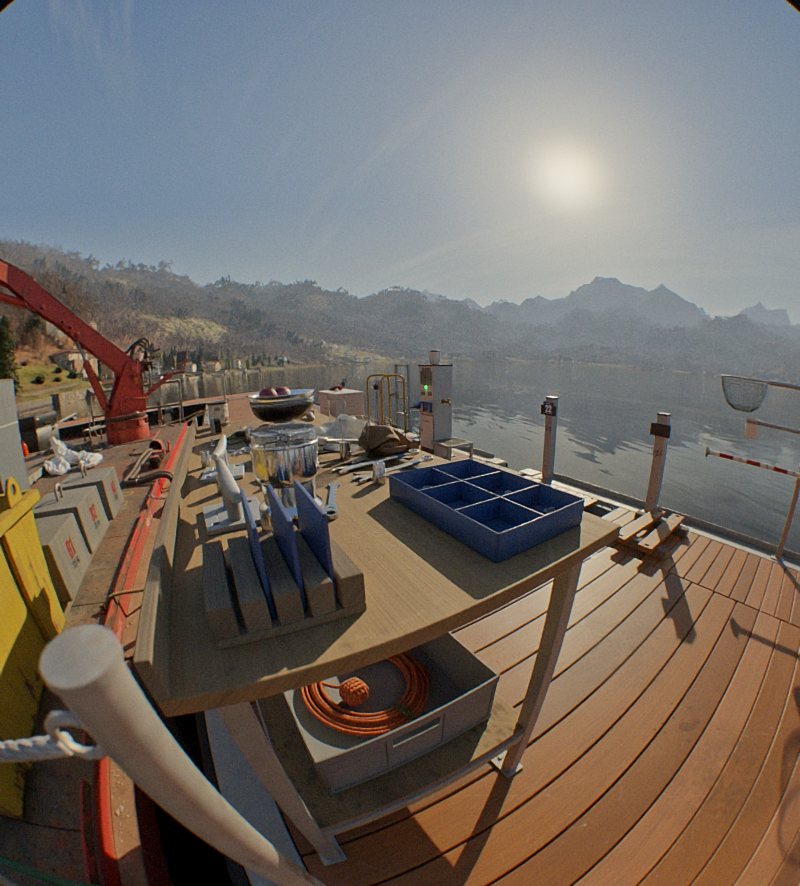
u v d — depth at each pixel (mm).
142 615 260
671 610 1270
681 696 813
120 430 5408
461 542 513
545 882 356
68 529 1404
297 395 1330
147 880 271
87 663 88
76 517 1610
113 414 5375
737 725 586
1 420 1896
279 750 613
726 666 850
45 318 3997
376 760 544
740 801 320
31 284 3429
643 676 962
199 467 930
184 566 437
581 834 469
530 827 533
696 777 491
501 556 450
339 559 382
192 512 623
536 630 1326
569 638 1248
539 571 424
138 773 91
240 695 253
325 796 506
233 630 297
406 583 418
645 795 516
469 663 753
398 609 370
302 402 1359
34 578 878
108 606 1334
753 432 1460
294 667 282
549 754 757
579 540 490
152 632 243
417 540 525
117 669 96
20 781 263
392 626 342
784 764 324
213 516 585
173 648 284
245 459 1004
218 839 118
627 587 1508
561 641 595
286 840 510
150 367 5922
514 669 1133
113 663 95
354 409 6211
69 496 1759
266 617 312
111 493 2266
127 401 5591
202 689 241
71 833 256
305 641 318
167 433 6290
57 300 3981
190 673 256
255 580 337
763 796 278
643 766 614
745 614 1069
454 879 413
